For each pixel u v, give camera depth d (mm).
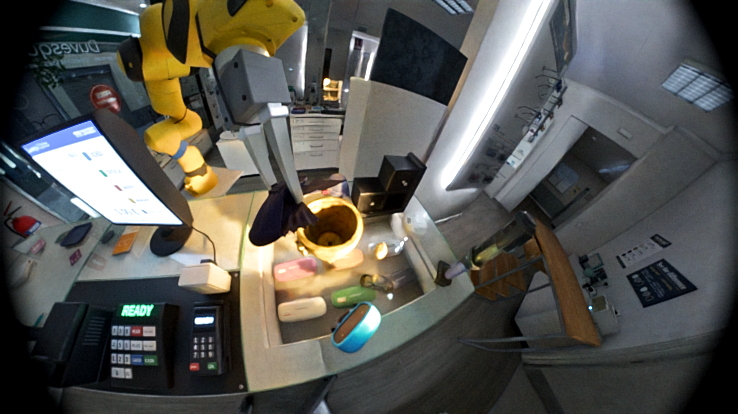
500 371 668
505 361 734
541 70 401
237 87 85
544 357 534
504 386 555
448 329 994
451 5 1060
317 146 1715
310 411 282
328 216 419
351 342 182
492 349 804
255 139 145
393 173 444
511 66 445
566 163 3048
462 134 776
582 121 1046
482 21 293
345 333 207
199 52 69
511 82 461
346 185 543
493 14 243
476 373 685
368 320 214
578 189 2738
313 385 542
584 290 552
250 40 73
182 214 208
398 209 591
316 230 415
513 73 431
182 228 272
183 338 122
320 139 1692
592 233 1031
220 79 82
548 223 3444
